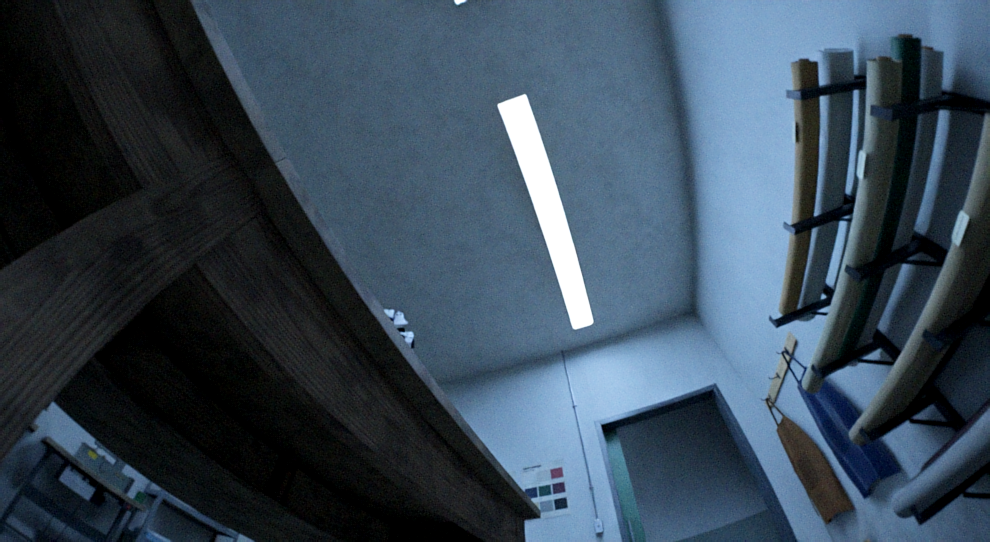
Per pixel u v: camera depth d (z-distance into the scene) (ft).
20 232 0.795
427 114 8.005
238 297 0.971
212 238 0.900
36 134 0.807
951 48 1.009
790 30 3.043
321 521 2.355
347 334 1.525
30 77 0.630
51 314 0.381
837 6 2.085
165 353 1.753
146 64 0.665
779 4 2.952
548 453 9.672
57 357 0.378
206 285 0.876
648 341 11.568
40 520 3.002
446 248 10.317
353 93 7.589
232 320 0.960
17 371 0.284
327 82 7.363
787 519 5.211
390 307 11.661
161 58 0.723
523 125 7.870
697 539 8.922
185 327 1.597
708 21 4.729
